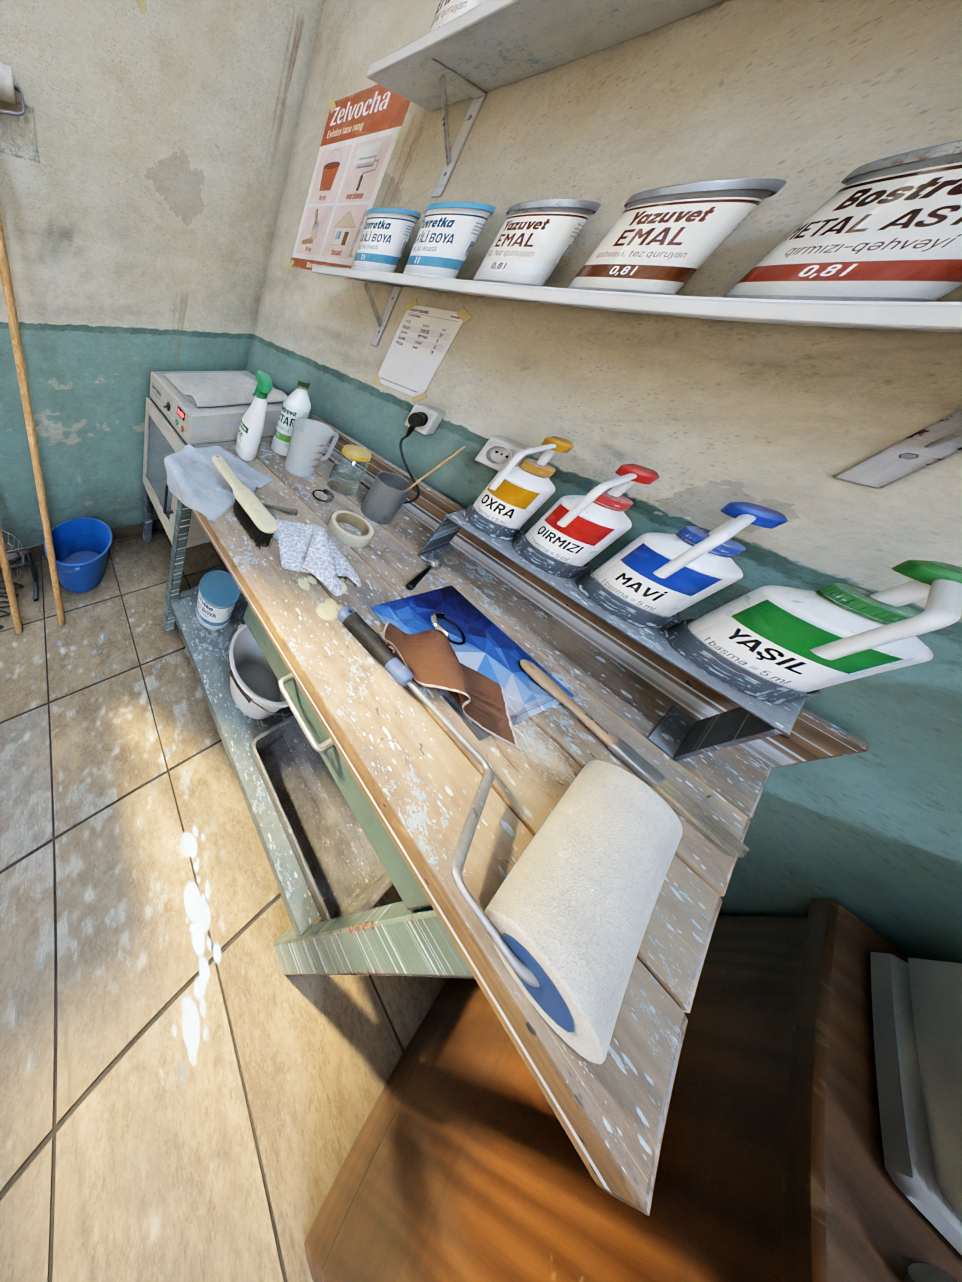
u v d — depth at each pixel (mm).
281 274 1259
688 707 531
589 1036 267
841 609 385
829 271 356
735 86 471
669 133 509
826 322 330
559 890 312
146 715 1138
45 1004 718
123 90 896
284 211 1206
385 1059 728
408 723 452
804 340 445
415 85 678
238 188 1134
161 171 1020
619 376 564
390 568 696
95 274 1092
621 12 492
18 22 774
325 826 818
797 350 449
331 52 970
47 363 1178
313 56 1026
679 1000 319
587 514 512
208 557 1779
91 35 826
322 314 1104
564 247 527
